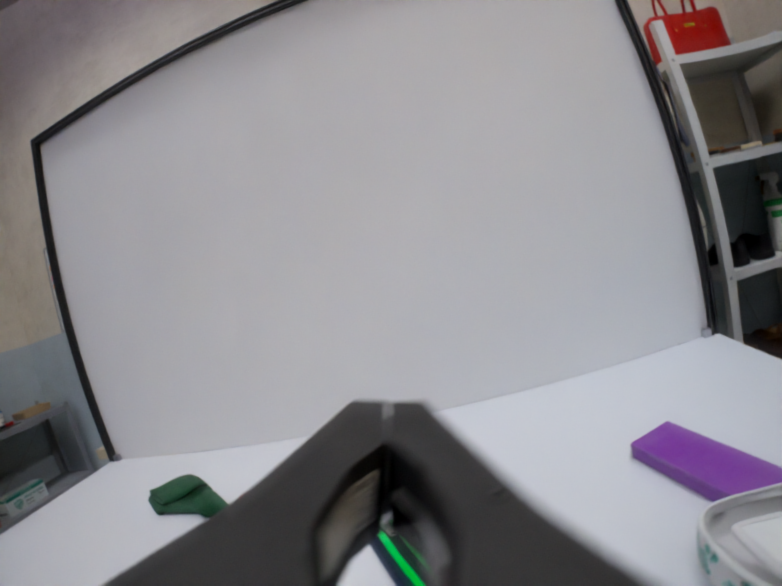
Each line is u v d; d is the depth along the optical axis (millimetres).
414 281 925
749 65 1260
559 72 833
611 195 847
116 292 1038
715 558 279
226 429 1030
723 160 1101
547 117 849
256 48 918
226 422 1027
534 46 834
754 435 452
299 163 933
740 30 1300
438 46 863
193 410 1038
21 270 1950
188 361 1024
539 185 868
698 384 650
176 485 778
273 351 987
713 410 552
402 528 94
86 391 1070
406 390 953
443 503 75
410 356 943
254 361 997
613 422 649
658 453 478
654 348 866
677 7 1365
